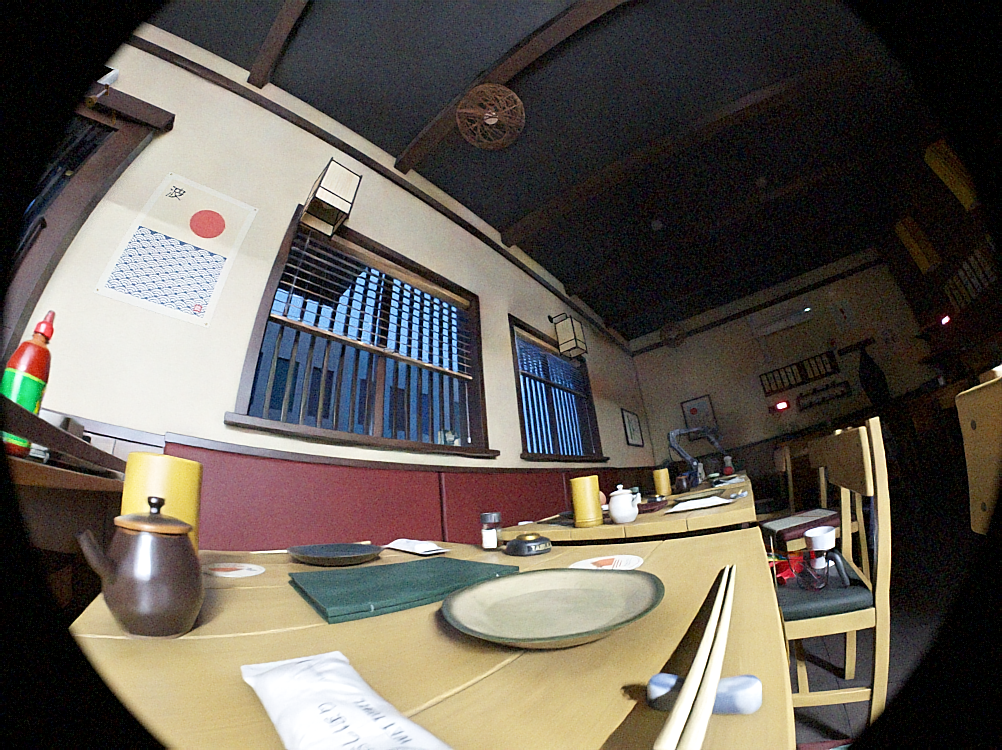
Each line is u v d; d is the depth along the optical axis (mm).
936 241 1379
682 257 2988
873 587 326
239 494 716
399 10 959
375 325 1410
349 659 132
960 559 471
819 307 2992
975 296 1070
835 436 587
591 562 351
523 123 1134
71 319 433
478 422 1714
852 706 298
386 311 1547
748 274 3249
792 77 1116
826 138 1461
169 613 100
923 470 1776
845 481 513
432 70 1303
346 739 53
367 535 986
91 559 74
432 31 1094
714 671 78
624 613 162
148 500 128
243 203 965
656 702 79
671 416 4101
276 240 1066
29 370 149
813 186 1816
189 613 113
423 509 1202
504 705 97
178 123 728
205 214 831
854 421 2251
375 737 56
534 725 81
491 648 156
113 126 476
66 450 181
